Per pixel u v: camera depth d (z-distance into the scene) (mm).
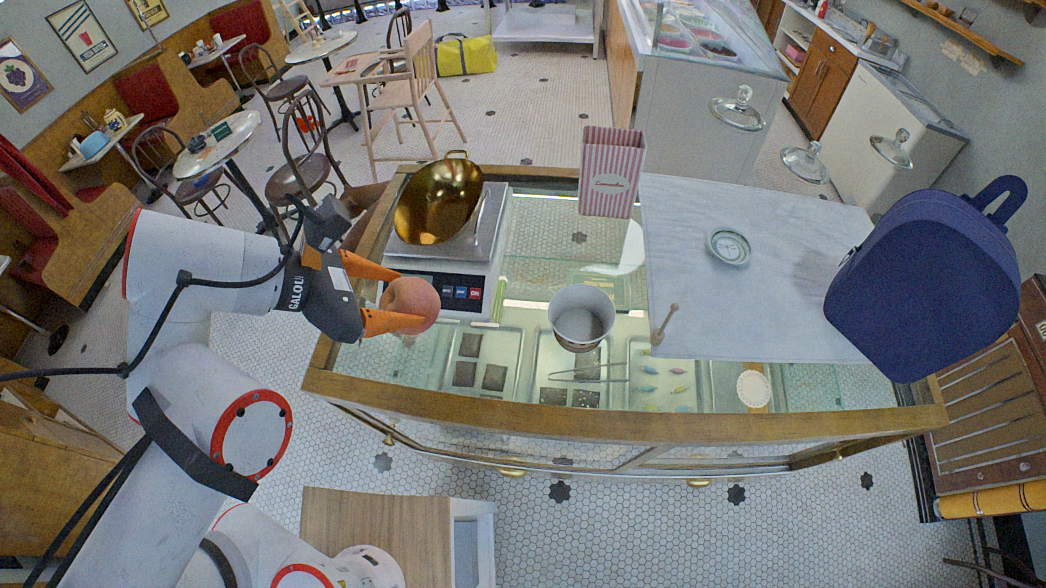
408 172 823
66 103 1824
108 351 1613
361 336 349
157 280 208
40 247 1667
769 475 924
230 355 1607
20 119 1450
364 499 595
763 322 567
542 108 2701
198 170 1361
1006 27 817
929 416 427
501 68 3183
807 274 617
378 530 563
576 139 2443
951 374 984
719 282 617
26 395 1058
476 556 990
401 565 527
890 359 462
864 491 1090
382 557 513
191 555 160
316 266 333
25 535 530
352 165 2428
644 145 591
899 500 1029
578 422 499
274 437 233
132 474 147
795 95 2543
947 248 314
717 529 1120
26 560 541
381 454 1351
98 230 1871
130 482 143
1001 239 277
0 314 1461
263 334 1677
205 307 252
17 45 1249
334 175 2381
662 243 671
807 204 728
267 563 359
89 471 833
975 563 769
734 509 1154
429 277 590
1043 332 599
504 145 2431
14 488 537
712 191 750
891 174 1540
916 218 344
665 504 1200
